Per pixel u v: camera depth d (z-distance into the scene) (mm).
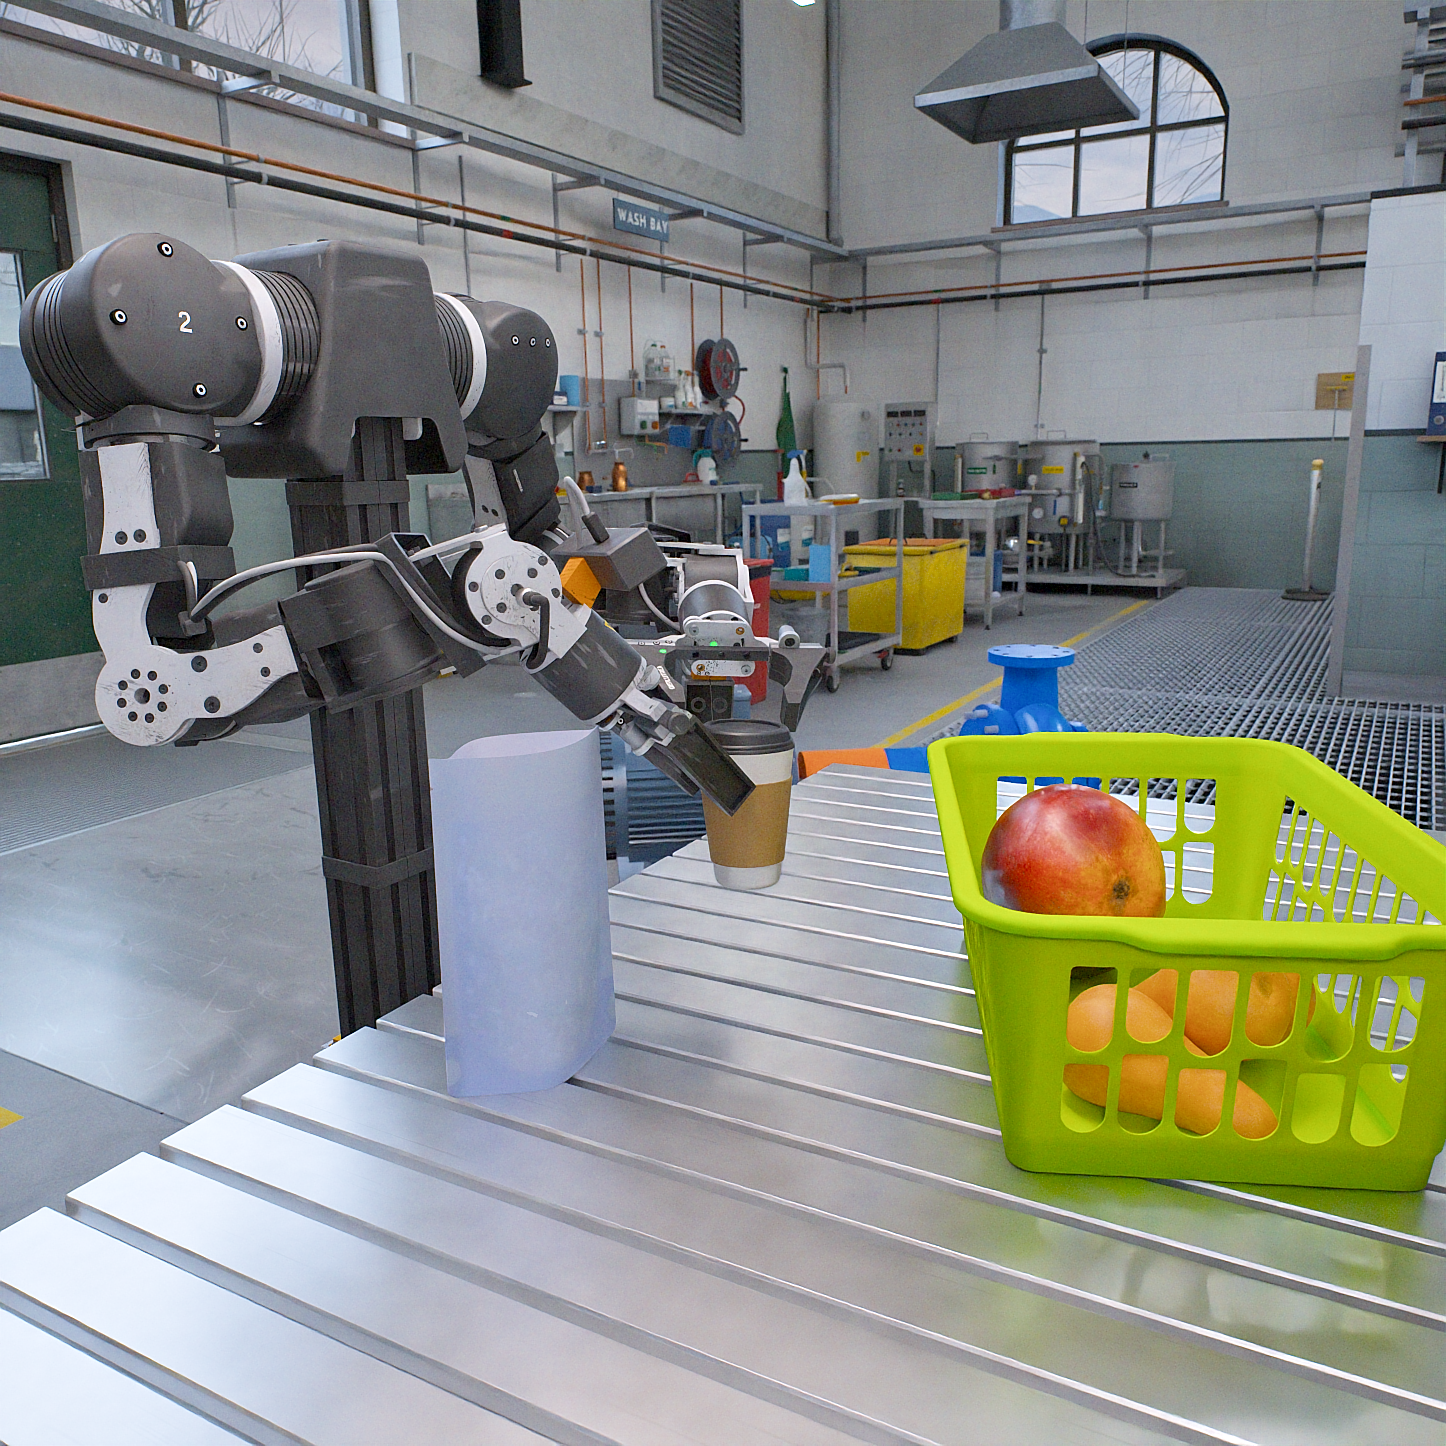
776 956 877
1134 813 781
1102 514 9197
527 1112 667
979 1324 498
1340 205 8458
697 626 917
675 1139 638
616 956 881
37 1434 451
